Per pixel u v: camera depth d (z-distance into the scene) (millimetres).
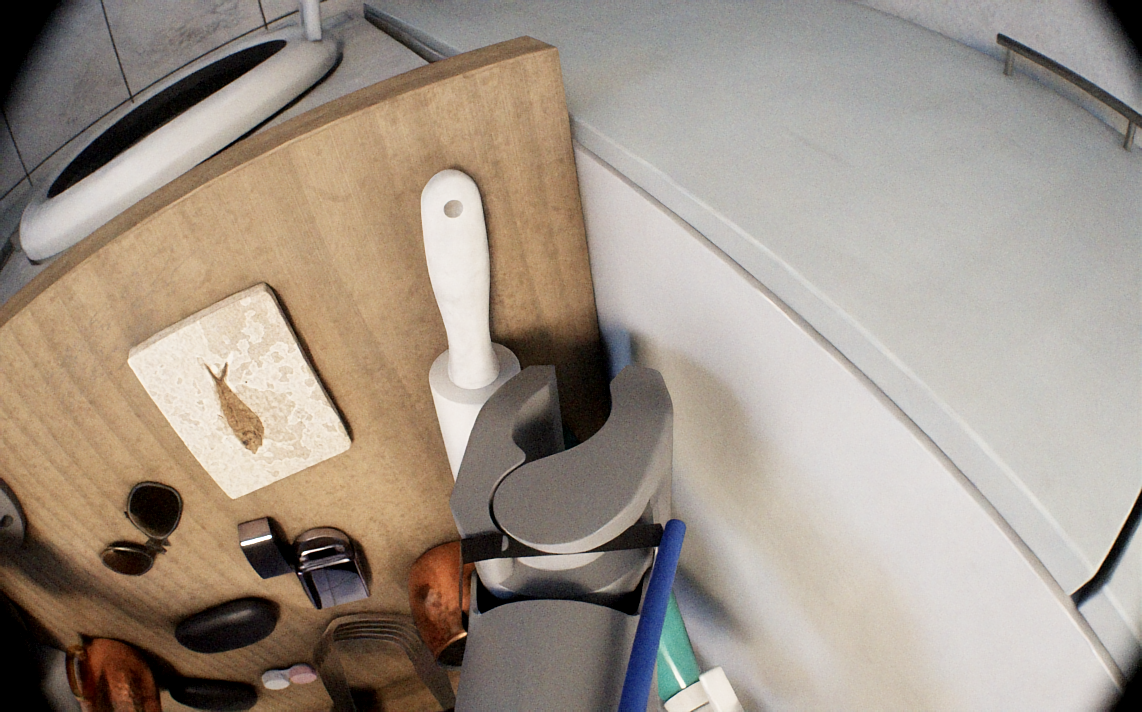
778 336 207
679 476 375
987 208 205
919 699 190
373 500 397
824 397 195
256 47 602
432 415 375
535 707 137
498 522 187
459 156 275
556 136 293
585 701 140
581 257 353
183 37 739
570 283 361
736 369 248
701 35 384
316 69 482
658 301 293
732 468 293
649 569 196
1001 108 285
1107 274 168
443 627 409
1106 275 168
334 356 310
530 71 262
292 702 547
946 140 249
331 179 249
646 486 200
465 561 173
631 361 368
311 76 476
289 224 251
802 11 442
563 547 178
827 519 222
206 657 420
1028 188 215
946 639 164
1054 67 285
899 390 158
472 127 268
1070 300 162
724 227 213
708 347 264
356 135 242
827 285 180
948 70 332
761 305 209
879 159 236
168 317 242
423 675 504
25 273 371
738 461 283
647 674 139
